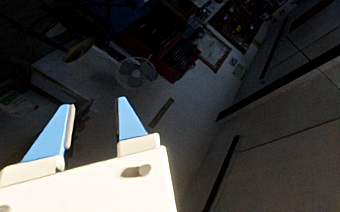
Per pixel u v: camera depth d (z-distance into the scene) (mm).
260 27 6804
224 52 5330
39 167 105
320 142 2107
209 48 5071
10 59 2408
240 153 3059
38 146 114
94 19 2381
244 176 2625
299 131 2419
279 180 2160
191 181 3554
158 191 102
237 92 5006
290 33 5123
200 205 2898
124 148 123
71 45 3289
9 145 2471
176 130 3754
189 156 3706
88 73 3275
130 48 3705
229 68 5192
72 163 2741
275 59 4653
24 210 84
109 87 3375
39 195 89
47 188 91
